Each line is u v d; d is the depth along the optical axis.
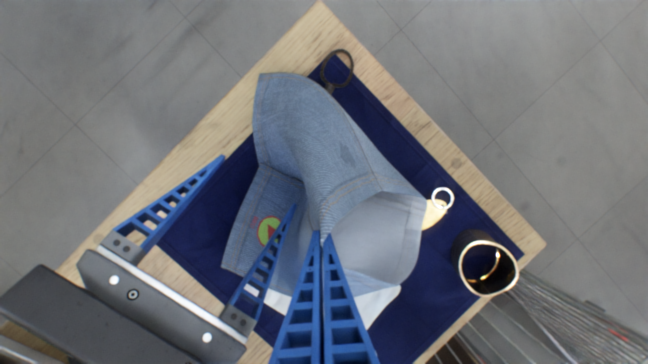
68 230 1.023
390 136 0.389
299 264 0.306
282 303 0.380
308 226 0.259
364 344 0.139
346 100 0.382
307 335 0.150
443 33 1.030
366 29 1.014
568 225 1.121
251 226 0.379
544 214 1.112
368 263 0.373
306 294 0.170
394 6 1.012
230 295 0.397
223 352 0.240
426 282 0.411
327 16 0.371
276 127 0.325
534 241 0.415
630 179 1.118
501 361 1.159
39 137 0.989
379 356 0.417
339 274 0.173
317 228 0.222
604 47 1.065
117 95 0.990
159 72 0.991
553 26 1.048
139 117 1.001
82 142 0.998
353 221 0.385
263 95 0.364
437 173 0.397
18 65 0.965
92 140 0.999
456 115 1.059
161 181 0.379
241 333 0.260
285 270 0.365
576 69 1.067
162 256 0.388
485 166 1.082
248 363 0.408
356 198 0.244
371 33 1.017
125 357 0.174
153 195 0.380
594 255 1.138
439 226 0.404
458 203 0.403
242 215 0.381
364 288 0.304
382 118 0.386
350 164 0.264
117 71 0.983
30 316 0.166
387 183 0.310
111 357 0.172
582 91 1.076
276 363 0.138
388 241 0.384
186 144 0.376
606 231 1.132
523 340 1.156
